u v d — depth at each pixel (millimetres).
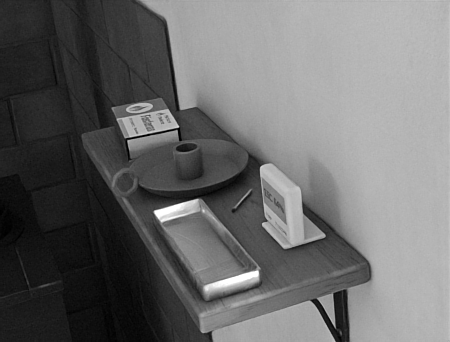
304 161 814
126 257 1937
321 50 718
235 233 797
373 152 674
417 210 630
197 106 1115
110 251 2168
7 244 1643
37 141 2193
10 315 1514
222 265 743
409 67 591
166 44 1163
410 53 585
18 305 1513
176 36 1127
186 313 1465
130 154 971
